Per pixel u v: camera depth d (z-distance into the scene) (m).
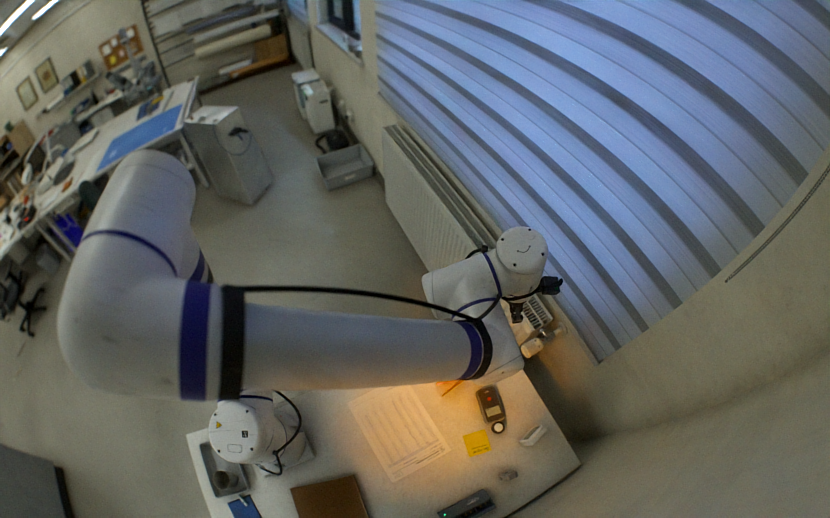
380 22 1.403
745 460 0.248
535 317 1.066
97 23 1.956
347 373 0.339
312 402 0.933
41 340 1.480
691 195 0.570
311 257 2.152
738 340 0.437
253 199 2.426
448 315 0.612
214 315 0.248
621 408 0.871
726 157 0.442
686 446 0.460
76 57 2.075
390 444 0.873
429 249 1.724
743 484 0.206
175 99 2.274
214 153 2.018
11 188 2.073
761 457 0.216
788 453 0.162
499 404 0.927
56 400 1.239
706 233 0.471
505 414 0.933
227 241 2.210
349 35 2.270
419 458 0.851
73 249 1.945
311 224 2.320
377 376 0.367
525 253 0.556
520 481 0.807
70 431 1.149
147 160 0.271
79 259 0.180
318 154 2.813
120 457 1.190
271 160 2.771
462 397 0.965
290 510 0.724
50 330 1.563
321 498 0.746
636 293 0.710
